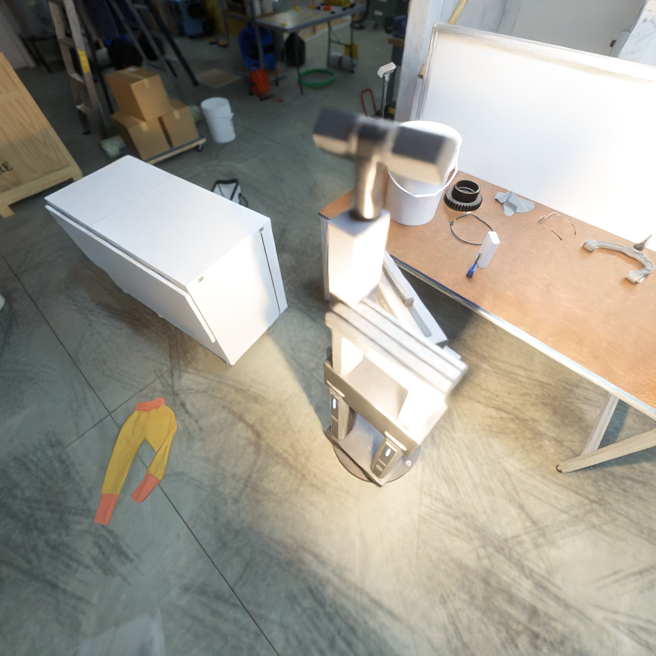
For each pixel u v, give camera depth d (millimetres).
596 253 1452
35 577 1383
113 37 3479
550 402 1811
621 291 1320
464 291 1331
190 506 1537
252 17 4022
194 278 1335
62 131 3875
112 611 1316
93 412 1815
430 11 1833
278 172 3248
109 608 1321
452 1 1925
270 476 1610
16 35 5000
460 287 1344
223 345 1730
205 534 1471
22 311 2250
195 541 1455
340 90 4462
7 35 4995
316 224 2757
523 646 1238
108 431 1751
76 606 1325
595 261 1422
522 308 1275
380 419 962
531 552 1413
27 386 1913
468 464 1629
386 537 1455
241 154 3470
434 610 1306
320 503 1538
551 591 1333
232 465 1643
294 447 1691
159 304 1752
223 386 1898
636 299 1294
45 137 2796
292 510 1523
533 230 1550
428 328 903
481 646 1241
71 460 1665
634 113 1236
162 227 1533
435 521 1488
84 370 1971
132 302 2282
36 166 2858
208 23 6074
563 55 1259
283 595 1341
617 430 1714
